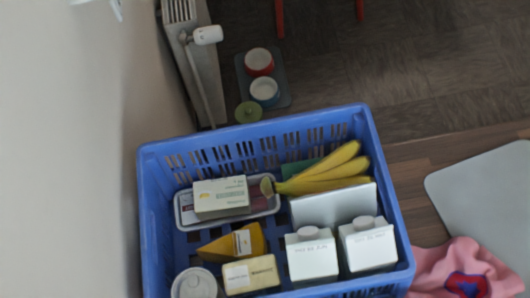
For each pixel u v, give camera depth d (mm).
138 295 937
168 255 1018
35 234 593
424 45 2339
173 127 1612
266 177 955
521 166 1078
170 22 1620
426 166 1103
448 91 2223
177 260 1051
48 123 685
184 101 1948
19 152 591
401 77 2276
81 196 752
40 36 711
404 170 1103
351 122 990
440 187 1075
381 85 2268
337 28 2427
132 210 998
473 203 1053
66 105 760
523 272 985
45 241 614
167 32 1603
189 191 1082
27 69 651
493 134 1121
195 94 1879
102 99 939
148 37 1478
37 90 669
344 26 2428
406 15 2423
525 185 1060
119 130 1011
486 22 2362
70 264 672
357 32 2406
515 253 1002
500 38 2317
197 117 2183
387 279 809
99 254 781
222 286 1032
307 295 811
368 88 2268
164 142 955
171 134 1556
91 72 904
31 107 643
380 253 818
